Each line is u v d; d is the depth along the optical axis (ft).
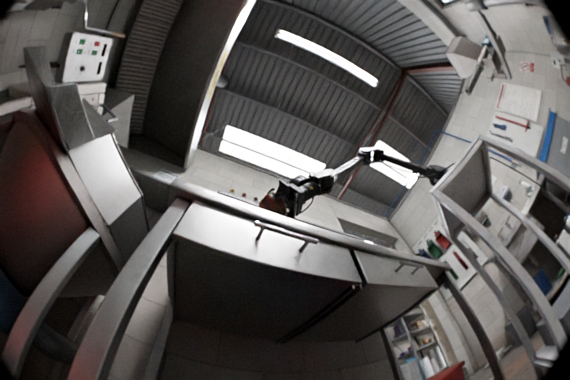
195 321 1.620
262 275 1.147
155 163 4.907
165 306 1.973
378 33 9.463
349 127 17.034
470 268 3.808
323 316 1.507
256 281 1.181
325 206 7.320
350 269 1.297
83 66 1.323
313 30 11.848
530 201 1.616
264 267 1.067
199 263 1.096
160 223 1.002
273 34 12.323
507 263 0.545
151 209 3.401
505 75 1.391
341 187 20.429
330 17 10.355
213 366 1.529
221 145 18.570
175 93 4.933
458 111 5.845
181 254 1.059
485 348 0.676
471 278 3.645
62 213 0.600
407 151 17.815
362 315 1.597
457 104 5.898
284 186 1.816
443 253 5.234
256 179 6.879
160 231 0.953
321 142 18.077
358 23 9.486
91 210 0.740
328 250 1.416
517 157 0.724
